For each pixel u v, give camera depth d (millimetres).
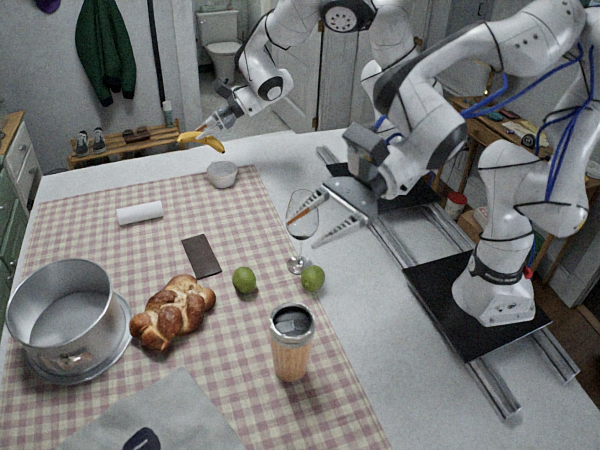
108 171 1369
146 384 764
